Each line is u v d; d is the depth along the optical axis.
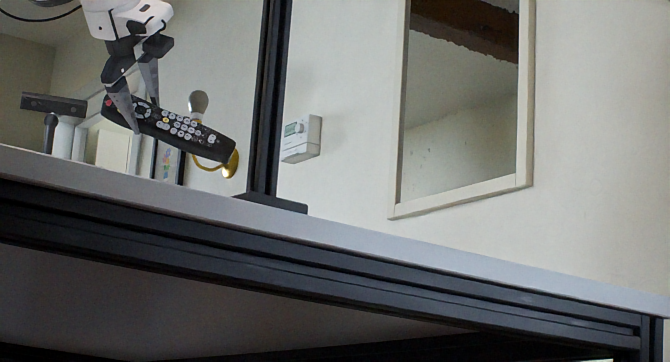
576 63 2.277
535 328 1.128
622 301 1.196
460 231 2.474
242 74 3.468
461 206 2.488
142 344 1.843
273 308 1.355
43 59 4.975
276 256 0.967
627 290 1.204
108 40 1.756
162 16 1.718
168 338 1.732
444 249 1.062
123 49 1.759
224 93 3.542
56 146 4.808
